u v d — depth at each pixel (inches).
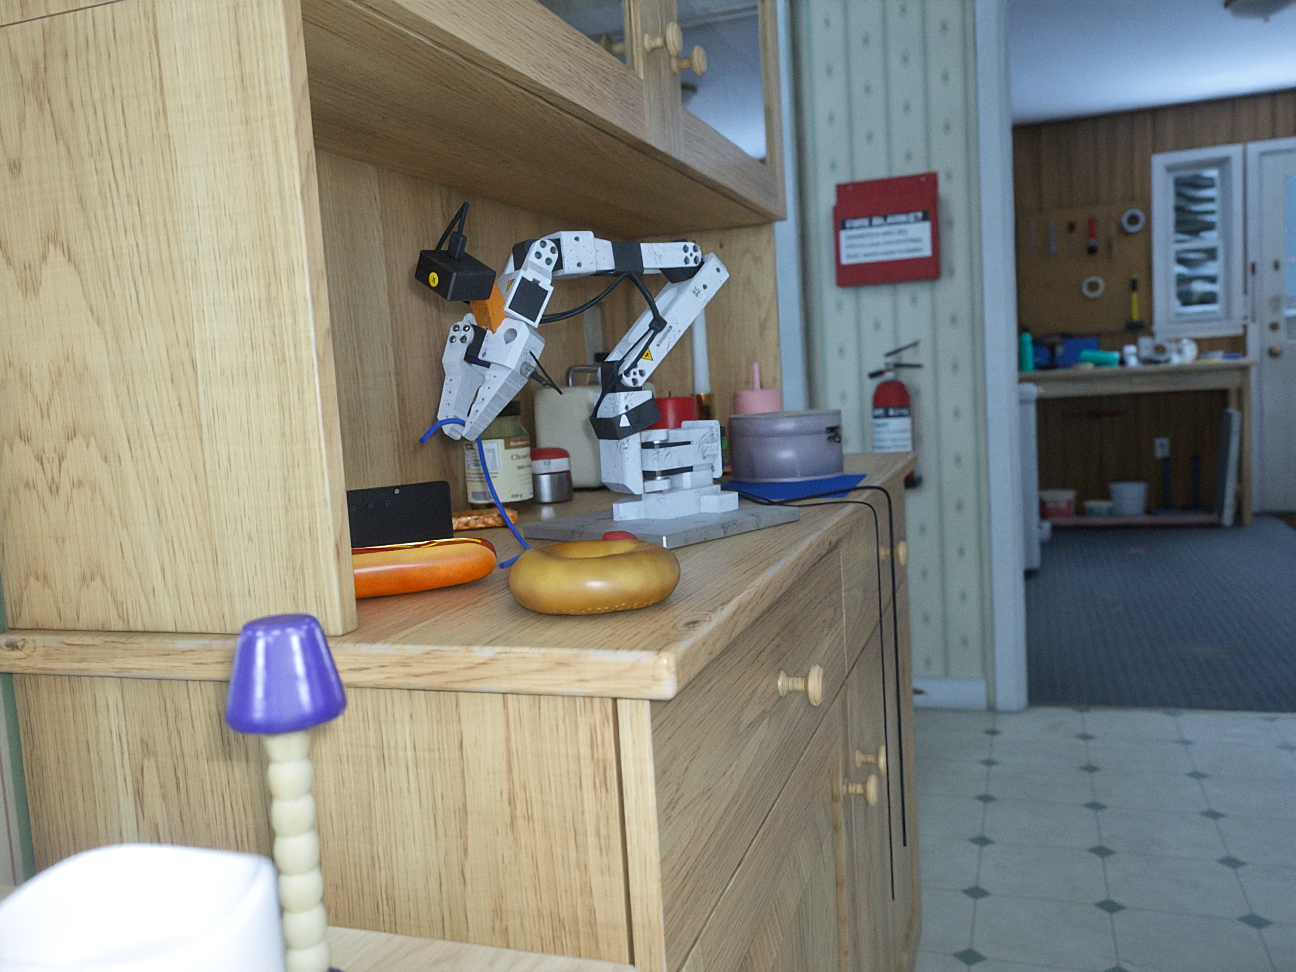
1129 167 248.11
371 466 41.34
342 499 23.85
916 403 119.61
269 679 16.20
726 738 26.69
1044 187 254.48
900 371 119.79
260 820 24.99
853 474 52.42
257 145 22.95
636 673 20.76
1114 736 109.93
